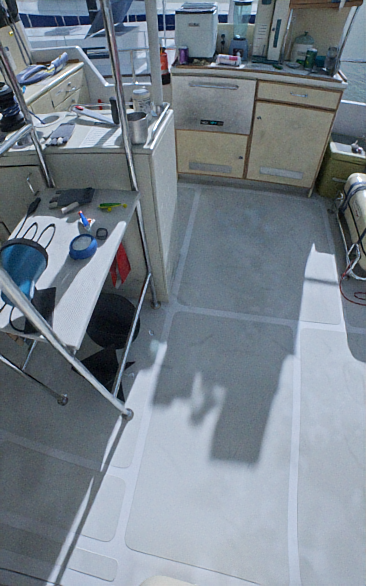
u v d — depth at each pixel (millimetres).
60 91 1776
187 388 1328
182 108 1734
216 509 1006
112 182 1004
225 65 1577
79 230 857
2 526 970
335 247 1830
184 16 1385
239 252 1817
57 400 1287
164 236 1255
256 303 1593
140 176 964
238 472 1092
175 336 1491
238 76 1530
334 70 1421
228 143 1909
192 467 1113
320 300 1589
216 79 1538
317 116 1605
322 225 1957
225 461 1123
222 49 1750
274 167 1987
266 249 1828
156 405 1282
